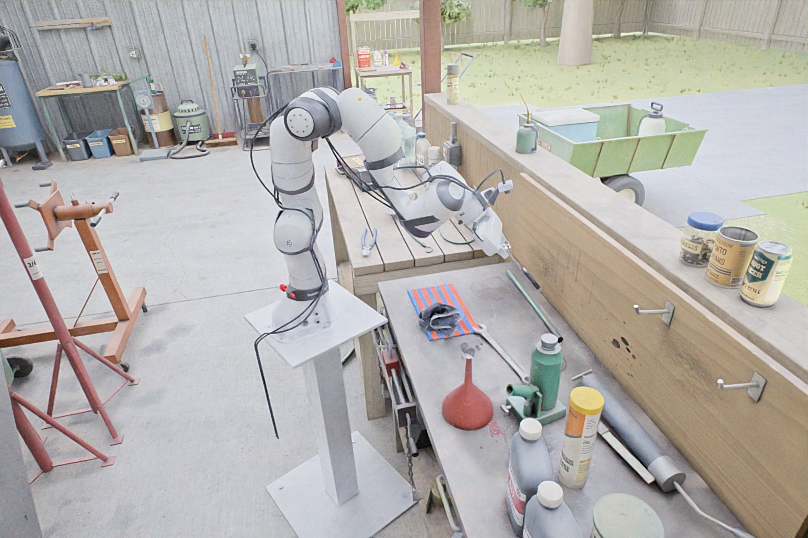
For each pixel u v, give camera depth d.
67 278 3.741
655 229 1.317
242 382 2.673
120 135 6.358
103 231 4.457
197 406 2.532
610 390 1.317
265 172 5.671
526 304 1.677
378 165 1.272
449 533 1.710
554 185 1.618
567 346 1.480
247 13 6.528
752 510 0.951
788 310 0.986
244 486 2.113
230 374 2.732
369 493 2.046
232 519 1.983
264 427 2.393
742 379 0.931
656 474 1.048
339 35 6.907
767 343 0.911
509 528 1.000
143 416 2.487
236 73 6.101
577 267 1.463
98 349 2.974
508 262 1.926
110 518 2.007
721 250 1.041
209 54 6.710
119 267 3.856
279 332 1.506
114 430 2.345
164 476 2.173
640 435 1.116
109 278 2.810
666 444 1.159
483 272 1.869
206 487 2.117
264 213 4.648
